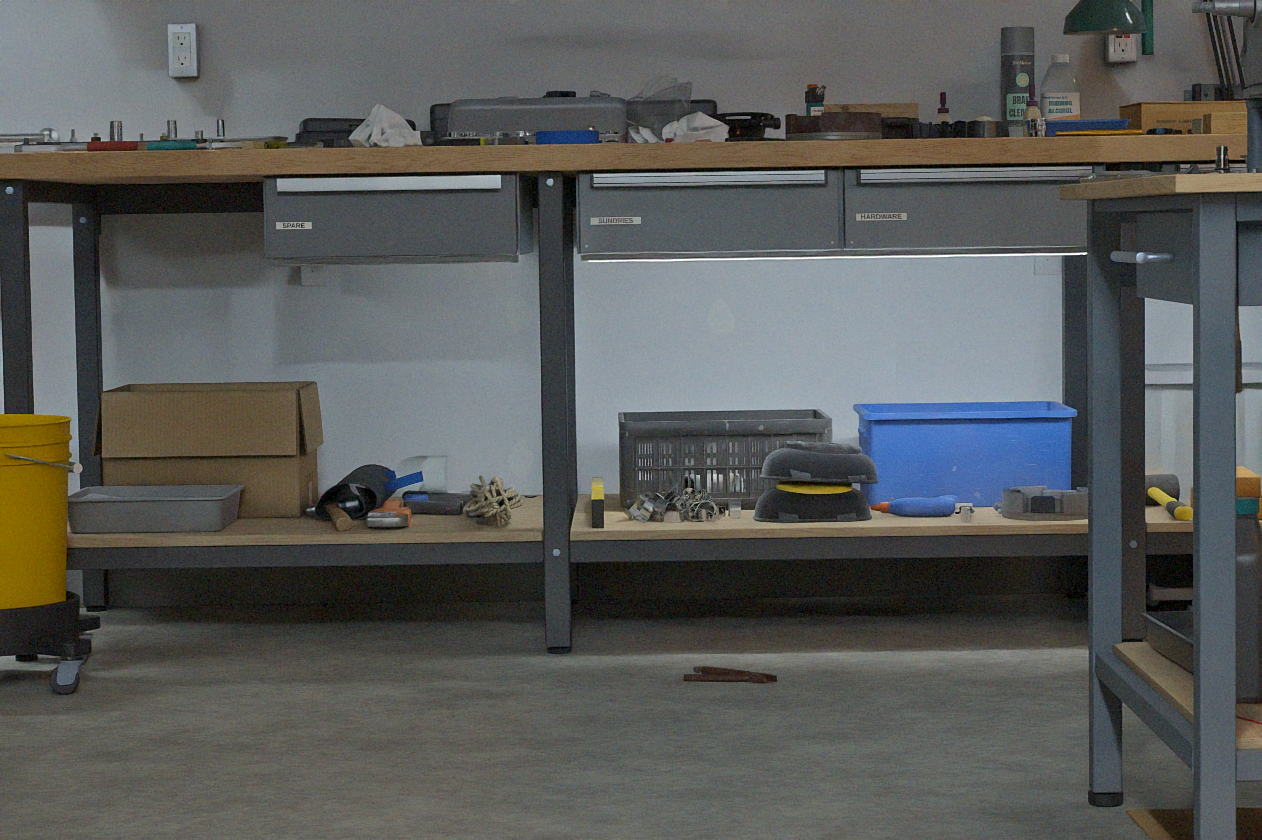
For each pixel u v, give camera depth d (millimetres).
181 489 5317
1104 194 3323
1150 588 5119
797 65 5708
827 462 5116
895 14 5698
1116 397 3629
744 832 3546
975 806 3682
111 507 5097
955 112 5712
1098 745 3660
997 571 5758
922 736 4189
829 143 4941
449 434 5763
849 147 4941
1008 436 5325
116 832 3602
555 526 5034
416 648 5146
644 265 5737
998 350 5744
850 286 5737
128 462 5329
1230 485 2932
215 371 5757
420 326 5748
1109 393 3629
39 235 5741
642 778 3902
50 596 4753
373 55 5712
